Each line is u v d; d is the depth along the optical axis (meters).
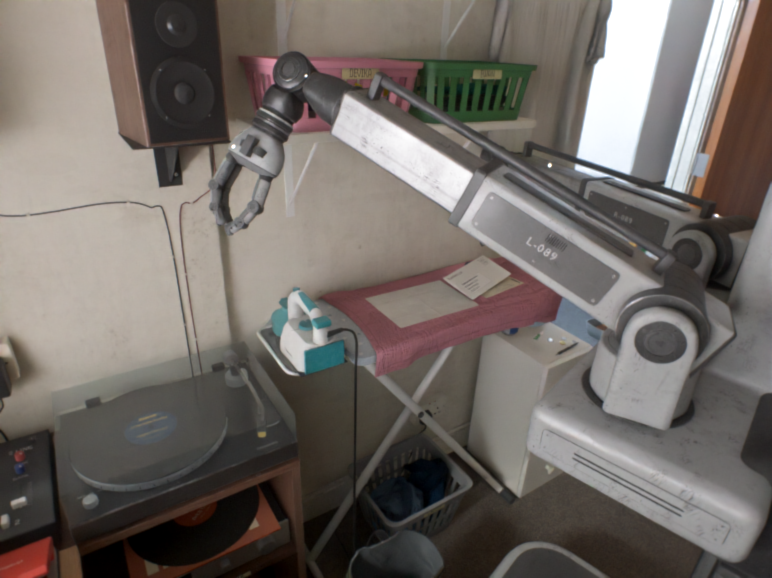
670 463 0.586
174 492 0.923
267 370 1.442
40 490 0.905
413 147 0.687
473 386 2.030
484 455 2.026
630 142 2.758
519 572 1.347
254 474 1.036
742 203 2.453
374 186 1.396
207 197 1.128
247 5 1.045
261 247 1.281
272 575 1.513
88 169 0.979
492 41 1.344
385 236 1.486
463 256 1.701
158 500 0.911
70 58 0.895
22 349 1.039
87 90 0.927
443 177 0.684
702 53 2.126
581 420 0.650
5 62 0.847
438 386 1.905
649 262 0.646
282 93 0.740
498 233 0.668
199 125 0.881
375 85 0.704
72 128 0.938
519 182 0.668
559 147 1.686
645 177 2.908
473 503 1.869
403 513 1.652
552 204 0.655
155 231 1.095
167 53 0.809
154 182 1.054
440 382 1.902
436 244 1.611
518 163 0.657
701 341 0.580
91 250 1.039
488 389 1.915
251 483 1.029
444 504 1.629
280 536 1.171
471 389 2.031
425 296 1.443
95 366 1.137
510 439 1.867
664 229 0.920
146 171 1.038
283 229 1.295
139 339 1.169
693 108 2.209
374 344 1.204
